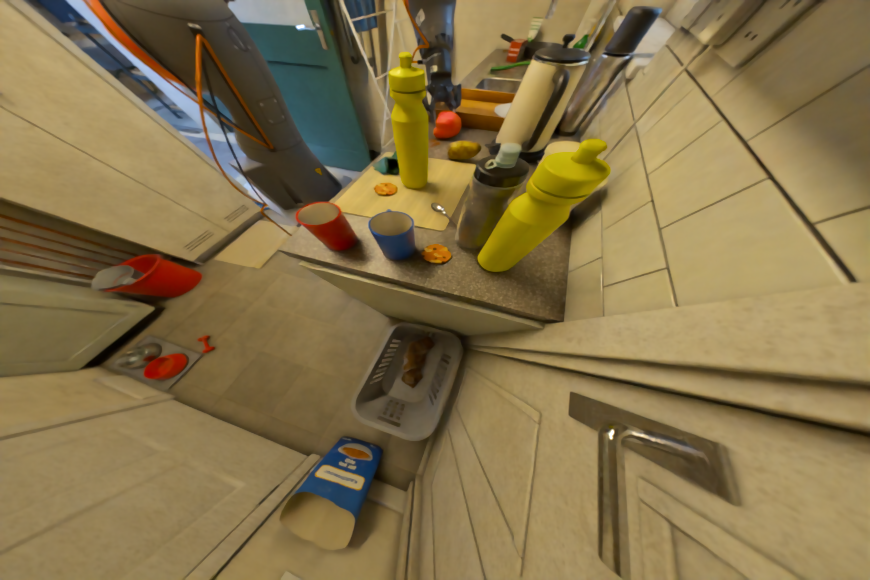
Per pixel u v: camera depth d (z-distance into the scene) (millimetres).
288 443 901
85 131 832
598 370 227
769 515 113
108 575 403
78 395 834
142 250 1316
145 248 1325
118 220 999
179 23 275
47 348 889
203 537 501
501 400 466
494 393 517
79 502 498
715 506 131
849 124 123
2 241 911
